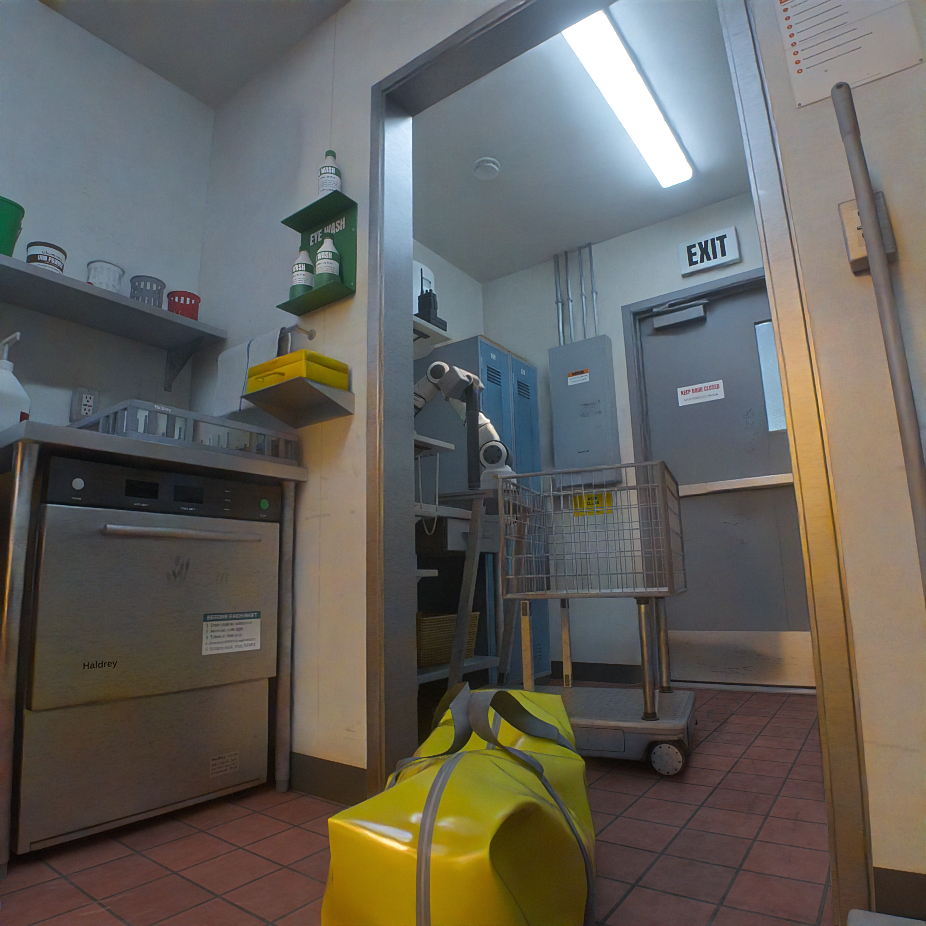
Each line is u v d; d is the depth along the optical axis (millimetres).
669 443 3287
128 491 1369
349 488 1664
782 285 1062
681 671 3078
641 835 1273
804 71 1092
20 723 1169
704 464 3160
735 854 1155
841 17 1062
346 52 1980
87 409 1890
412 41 1785
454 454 3089
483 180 3025
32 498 1218
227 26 2090
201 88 2367
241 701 1571
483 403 3062
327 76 2024
